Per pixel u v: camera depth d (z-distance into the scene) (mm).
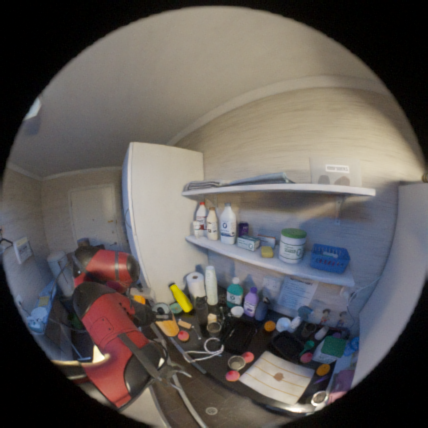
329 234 426
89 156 885
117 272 266
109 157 1164
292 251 417
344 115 214
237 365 312
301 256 418
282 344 389
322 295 443
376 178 200
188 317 672
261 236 618
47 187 634
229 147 737
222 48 153
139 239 643
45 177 542
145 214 659
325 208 428
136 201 610
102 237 1591
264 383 172
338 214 368
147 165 622
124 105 427
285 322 529
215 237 760
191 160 842
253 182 451
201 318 589
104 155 1048
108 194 1616
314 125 357
